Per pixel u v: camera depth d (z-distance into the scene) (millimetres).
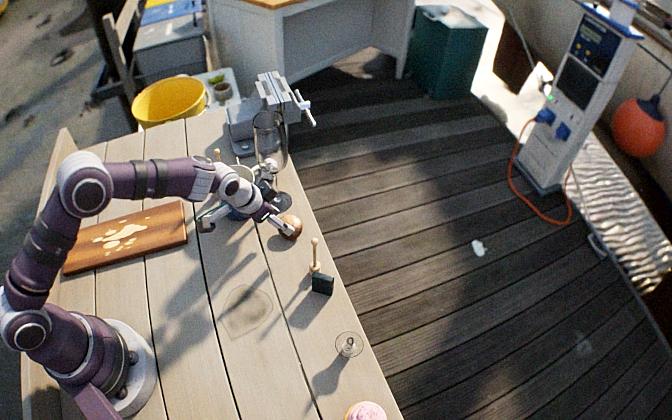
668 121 1374
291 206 733
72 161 286
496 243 1722
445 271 1612
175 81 1181
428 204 1860
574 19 1822
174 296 589
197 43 1595
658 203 1774
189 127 882
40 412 360
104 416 338
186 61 1648
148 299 589
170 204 699
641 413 1098
